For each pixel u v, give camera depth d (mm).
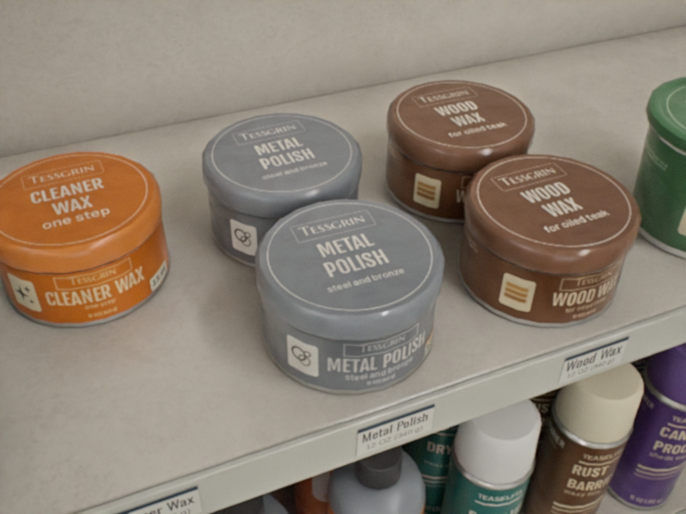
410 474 560
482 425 560
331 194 482
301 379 434
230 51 637
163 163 608
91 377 438
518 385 459
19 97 589
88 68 597
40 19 561
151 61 614
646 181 527
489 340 466
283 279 412
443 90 578
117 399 427
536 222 455
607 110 685
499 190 479
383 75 713
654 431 668
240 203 478
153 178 486
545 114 677
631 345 485
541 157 509
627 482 723
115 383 435
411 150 529
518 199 472
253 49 644
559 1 743
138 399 427
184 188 582
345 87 704
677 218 512
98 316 466
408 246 436
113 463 395
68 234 439
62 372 441
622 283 508
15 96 588
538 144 639
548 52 773
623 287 505
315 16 648
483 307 488
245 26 628
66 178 482
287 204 473
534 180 489
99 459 396
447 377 443
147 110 639
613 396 582
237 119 662
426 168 532
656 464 690
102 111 623
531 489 701
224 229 508
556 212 463
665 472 695
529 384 463
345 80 700
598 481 640
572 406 601
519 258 445
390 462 533
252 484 410
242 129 530
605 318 482
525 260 443
